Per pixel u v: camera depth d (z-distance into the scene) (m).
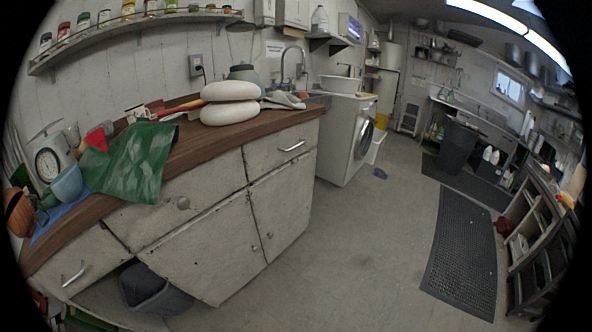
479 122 1.438
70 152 0.213
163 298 0.407
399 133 2.980
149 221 0.272
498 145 1.263
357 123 1.183
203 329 0.507
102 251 0.167
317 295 0.746
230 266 0.569
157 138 0.265
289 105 0.535
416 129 2.677
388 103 2.620
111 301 0.220
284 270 0.885
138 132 0.241
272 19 0.736
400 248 0.957
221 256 0.508
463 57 1.468
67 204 0.113
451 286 0.588
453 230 0.981
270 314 0.647
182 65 0.598
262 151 0.491
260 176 0.526
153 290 0.516
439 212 1.185
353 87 1.224
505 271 0.408
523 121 0.887
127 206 0.221
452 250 0.822
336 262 0.925
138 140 0.238
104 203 0.167
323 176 1.632
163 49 0.480
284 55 0.982
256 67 0.941
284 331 0.566
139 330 0.238
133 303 0.321
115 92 0.387
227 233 0.495
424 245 0.937
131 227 0.234
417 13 1.412
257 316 0.630
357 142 1.290
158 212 0.288
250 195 0.521
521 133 0.967
